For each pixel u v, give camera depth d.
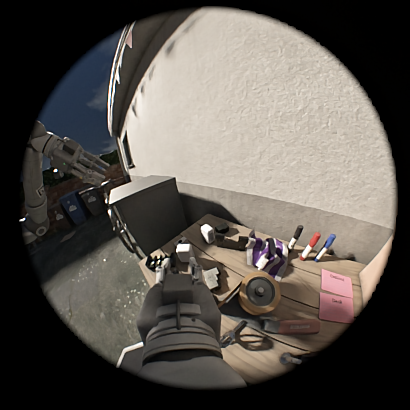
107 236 1.506
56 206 1.263
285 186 0.305
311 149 0.208
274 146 0.280
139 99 0.713
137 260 1.094
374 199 0.094
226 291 0.222
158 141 0.736
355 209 0.151
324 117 0.145
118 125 1.810
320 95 0.122
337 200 0.193
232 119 0.329
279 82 0.173
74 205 1.680
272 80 0.182
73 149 0.126
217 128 0.384
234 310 0.172
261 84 0.208
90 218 2.212
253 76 0.206
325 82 0.091
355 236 0.156
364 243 0.126
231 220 0.543
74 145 0.128
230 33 0.129
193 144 0.508
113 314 0.452
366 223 0.122
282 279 0.216
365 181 0.112
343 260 0.172
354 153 0.119
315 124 0.171
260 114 0.262
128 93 0.863
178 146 0.594
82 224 1.894
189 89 0.369
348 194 0.162
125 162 2.425
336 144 0.151
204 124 0.414
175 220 0.641
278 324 0.102
